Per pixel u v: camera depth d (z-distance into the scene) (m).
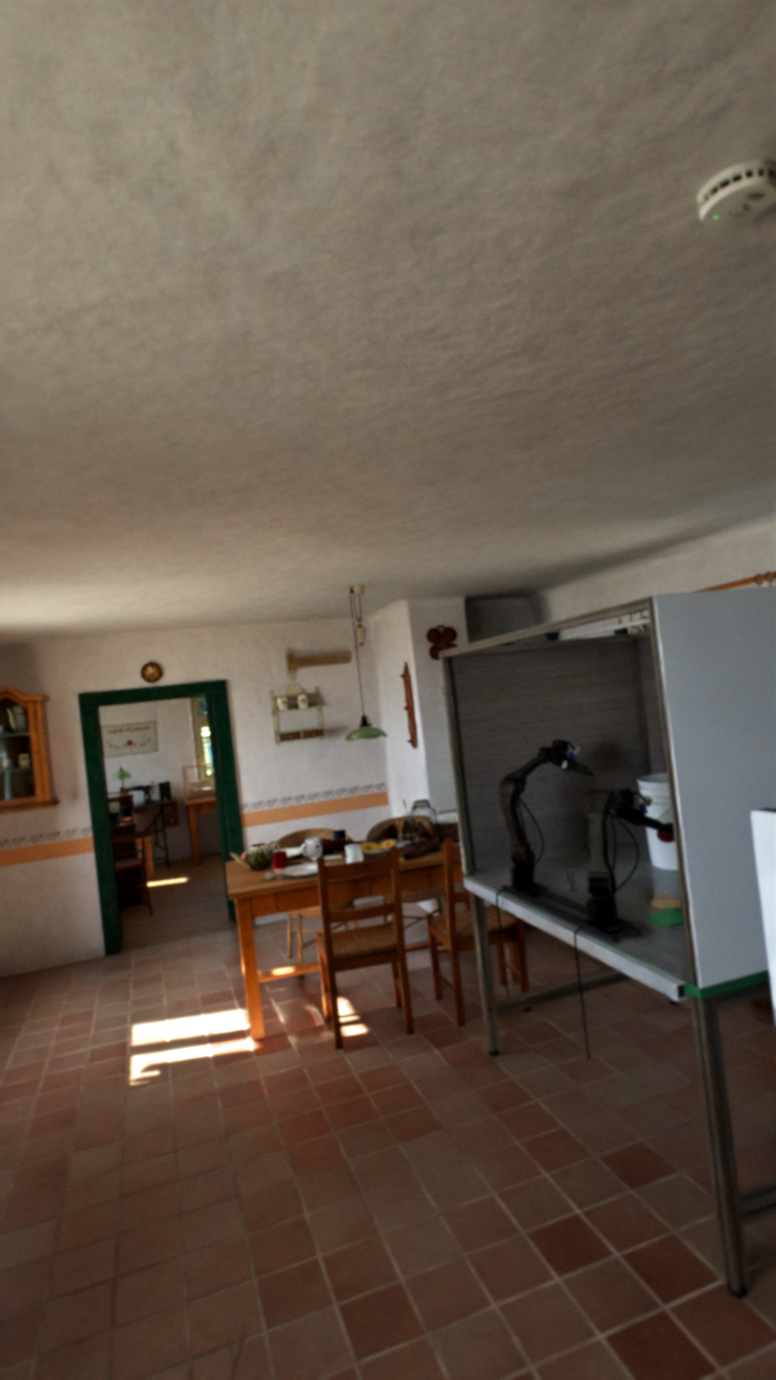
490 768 3.395
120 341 1.360
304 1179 2.563
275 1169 2.638
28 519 2.395
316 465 2.179
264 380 1.585
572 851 3.504
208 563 3.377
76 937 5.323
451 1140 2.693
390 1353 1.844
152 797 8.803
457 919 3.874
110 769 8.669
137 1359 1.909
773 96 0.943
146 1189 2.607
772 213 1.191
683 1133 2.584
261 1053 3.551
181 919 6.132
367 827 6.059
